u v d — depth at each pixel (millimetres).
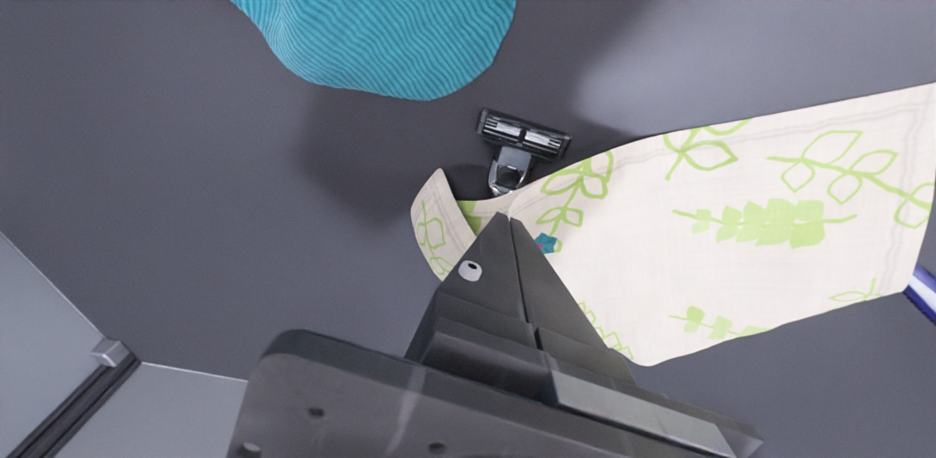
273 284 294
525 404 70
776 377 259
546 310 115
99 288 342
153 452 354
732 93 159
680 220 197
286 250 267
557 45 160
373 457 68
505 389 84
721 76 156
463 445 67
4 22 198
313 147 211
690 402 293
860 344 229
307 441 66
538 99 174
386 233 241
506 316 99
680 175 183
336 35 156
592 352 101
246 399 62
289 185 231
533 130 178
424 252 211
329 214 240
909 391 245
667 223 198
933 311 187
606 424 77
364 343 322
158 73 200
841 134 160
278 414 63
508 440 67
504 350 81
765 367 255
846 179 170
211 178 239
